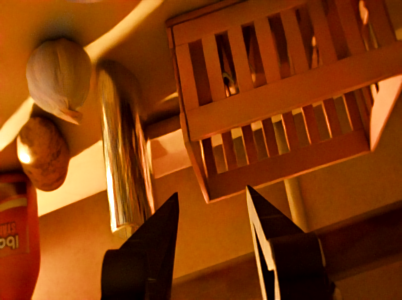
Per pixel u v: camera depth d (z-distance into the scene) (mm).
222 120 342
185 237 630
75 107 362
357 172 586
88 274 658
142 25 373
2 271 480
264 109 339
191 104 350
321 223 584
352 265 561
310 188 598
